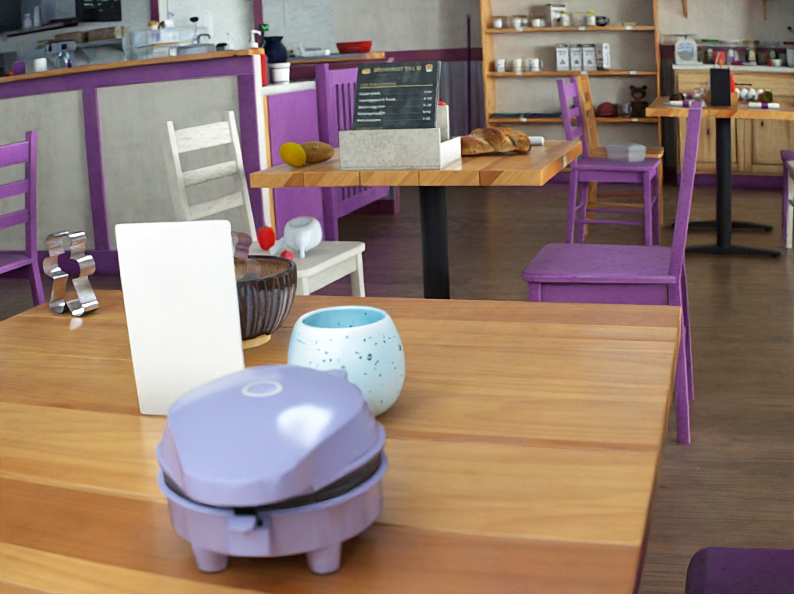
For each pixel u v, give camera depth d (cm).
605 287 257.0
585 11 754.6
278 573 56.7
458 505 64.5
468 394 85.4
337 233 556.4
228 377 61.1
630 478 66.6
